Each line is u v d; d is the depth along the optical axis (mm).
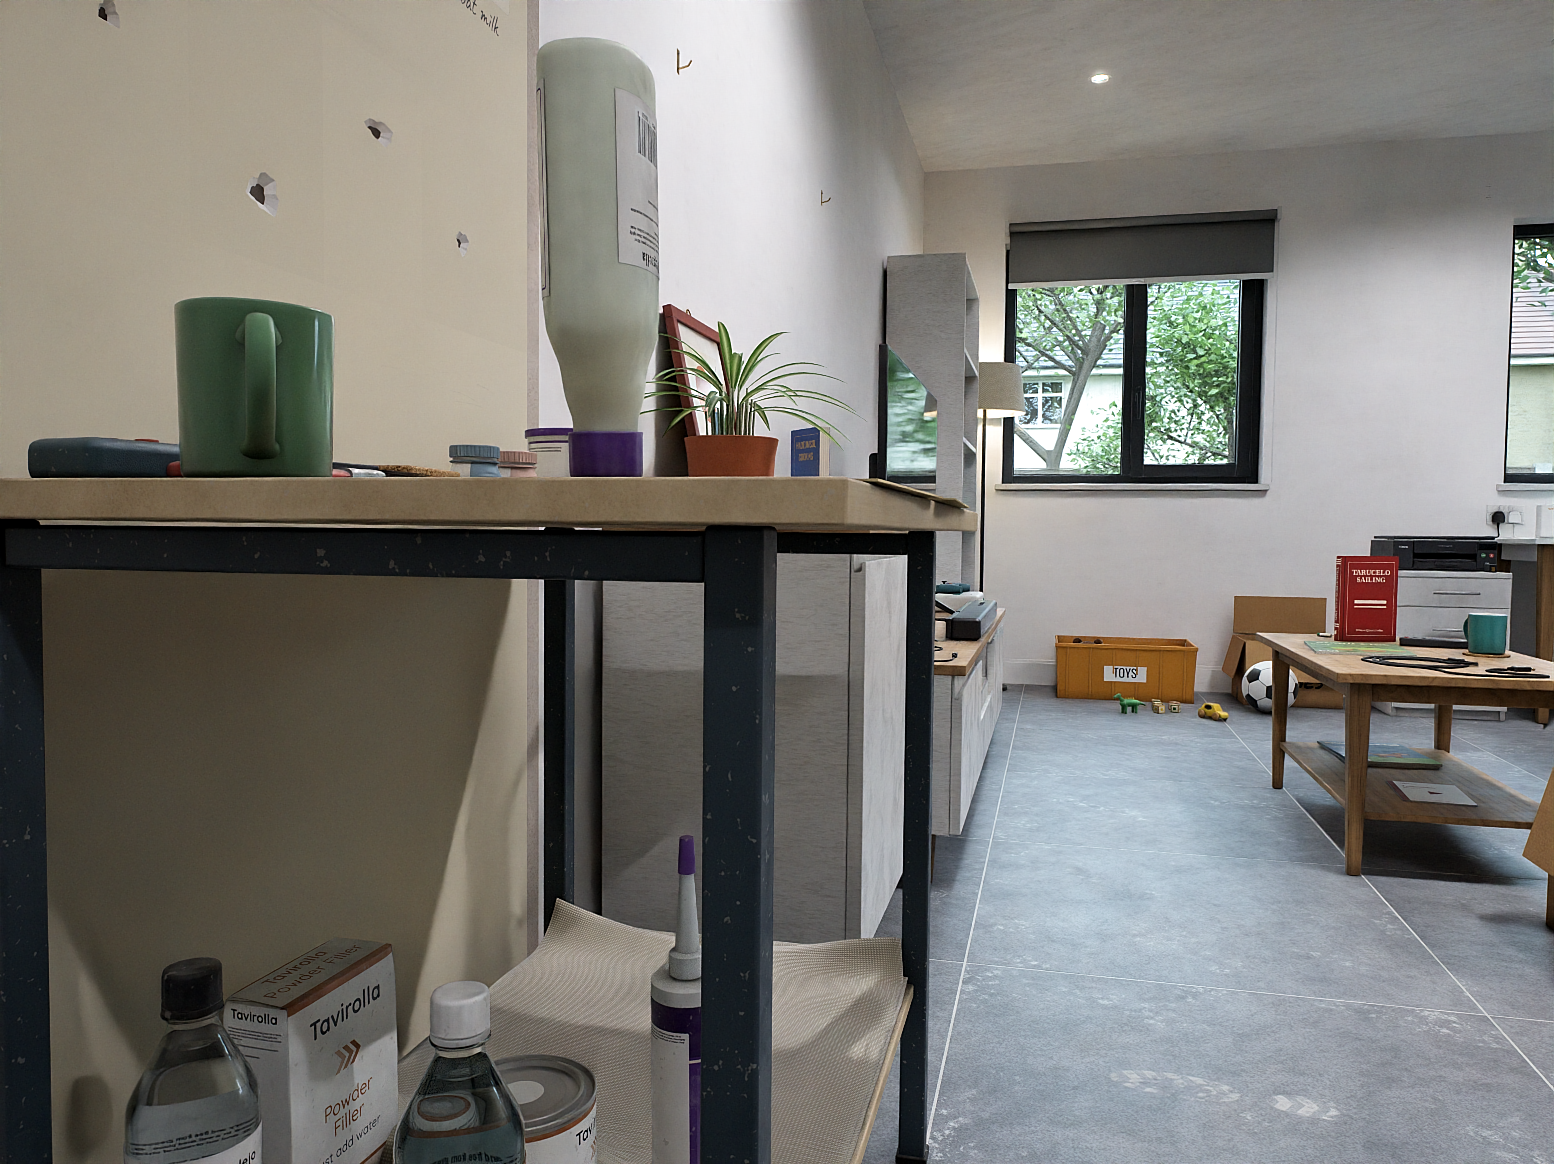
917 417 3182
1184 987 1827
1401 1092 1488
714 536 535
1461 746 3973
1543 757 3788
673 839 1650
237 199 927
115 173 807
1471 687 2316
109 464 661
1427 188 5016
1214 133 4969
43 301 752
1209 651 5315
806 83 2986
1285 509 5210
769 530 542
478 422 1319
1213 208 5231
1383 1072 1543
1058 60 4221
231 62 917
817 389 3201
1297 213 5147
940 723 2280
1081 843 2673
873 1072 1069
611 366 566
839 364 3513
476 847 1335
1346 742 2443
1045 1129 1386
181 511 577
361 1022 845
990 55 4183
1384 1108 1446
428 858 1233
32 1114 667
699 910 1645
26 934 660
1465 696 2372
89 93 784
